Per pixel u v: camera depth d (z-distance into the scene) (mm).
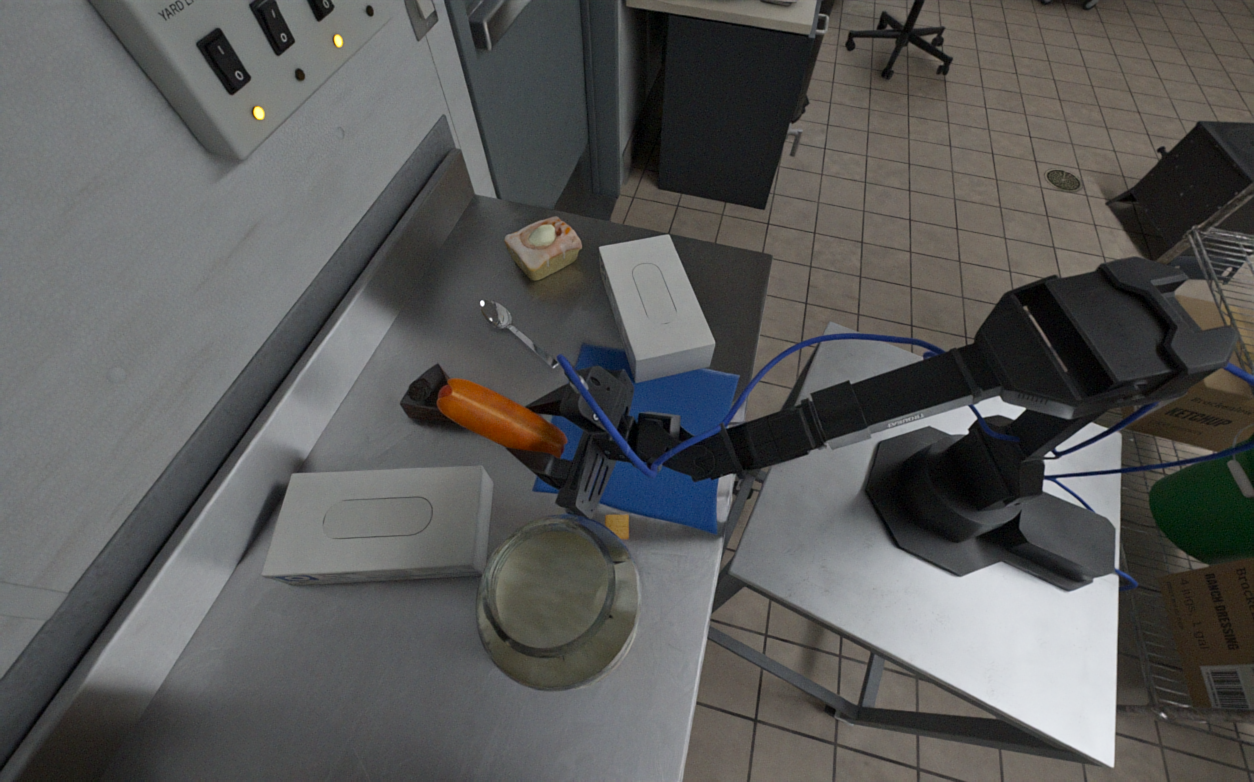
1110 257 2220
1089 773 1289
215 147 525
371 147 767
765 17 1681
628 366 821
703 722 1321
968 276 2140
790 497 726
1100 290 367
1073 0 3447
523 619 488
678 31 1782
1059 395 352
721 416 780
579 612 490
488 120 1056
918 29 2931
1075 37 3193
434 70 869
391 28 751
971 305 2060
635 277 833
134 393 523
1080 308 363
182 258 538
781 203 2337
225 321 602
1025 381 364
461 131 987
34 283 427
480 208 999
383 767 554
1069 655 634
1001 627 648
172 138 503
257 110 528
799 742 1305
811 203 2343
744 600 1473
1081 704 607
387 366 810
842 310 2029
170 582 567
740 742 1302
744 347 848
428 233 893
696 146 2131
